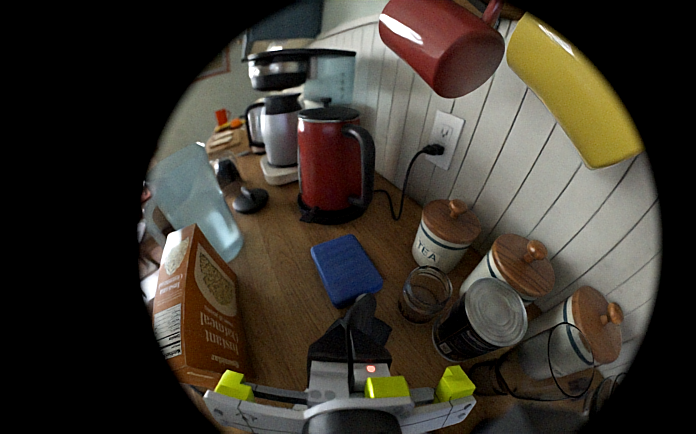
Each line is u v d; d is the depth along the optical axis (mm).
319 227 378
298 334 231
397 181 523
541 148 222
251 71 248
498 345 155
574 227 226
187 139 1137
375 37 326
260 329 220
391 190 520
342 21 370
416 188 476
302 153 296
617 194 155
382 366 105
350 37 379
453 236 270
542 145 219
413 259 363
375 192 500
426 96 329
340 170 322
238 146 624
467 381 102
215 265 195
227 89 1152
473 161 324
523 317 184
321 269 280
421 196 475
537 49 54
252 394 69
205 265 167
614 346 127
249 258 293
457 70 108
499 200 317
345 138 290
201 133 1235
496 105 242
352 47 396
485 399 205
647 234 129
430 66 104
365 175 296
